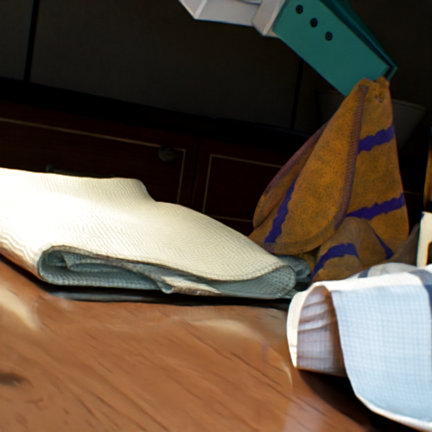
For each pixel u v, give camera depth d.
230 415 0.186
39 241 0.293
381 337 0.179
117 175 1.599
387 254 0.429
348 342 0.178
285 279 0.345
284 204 0.408
